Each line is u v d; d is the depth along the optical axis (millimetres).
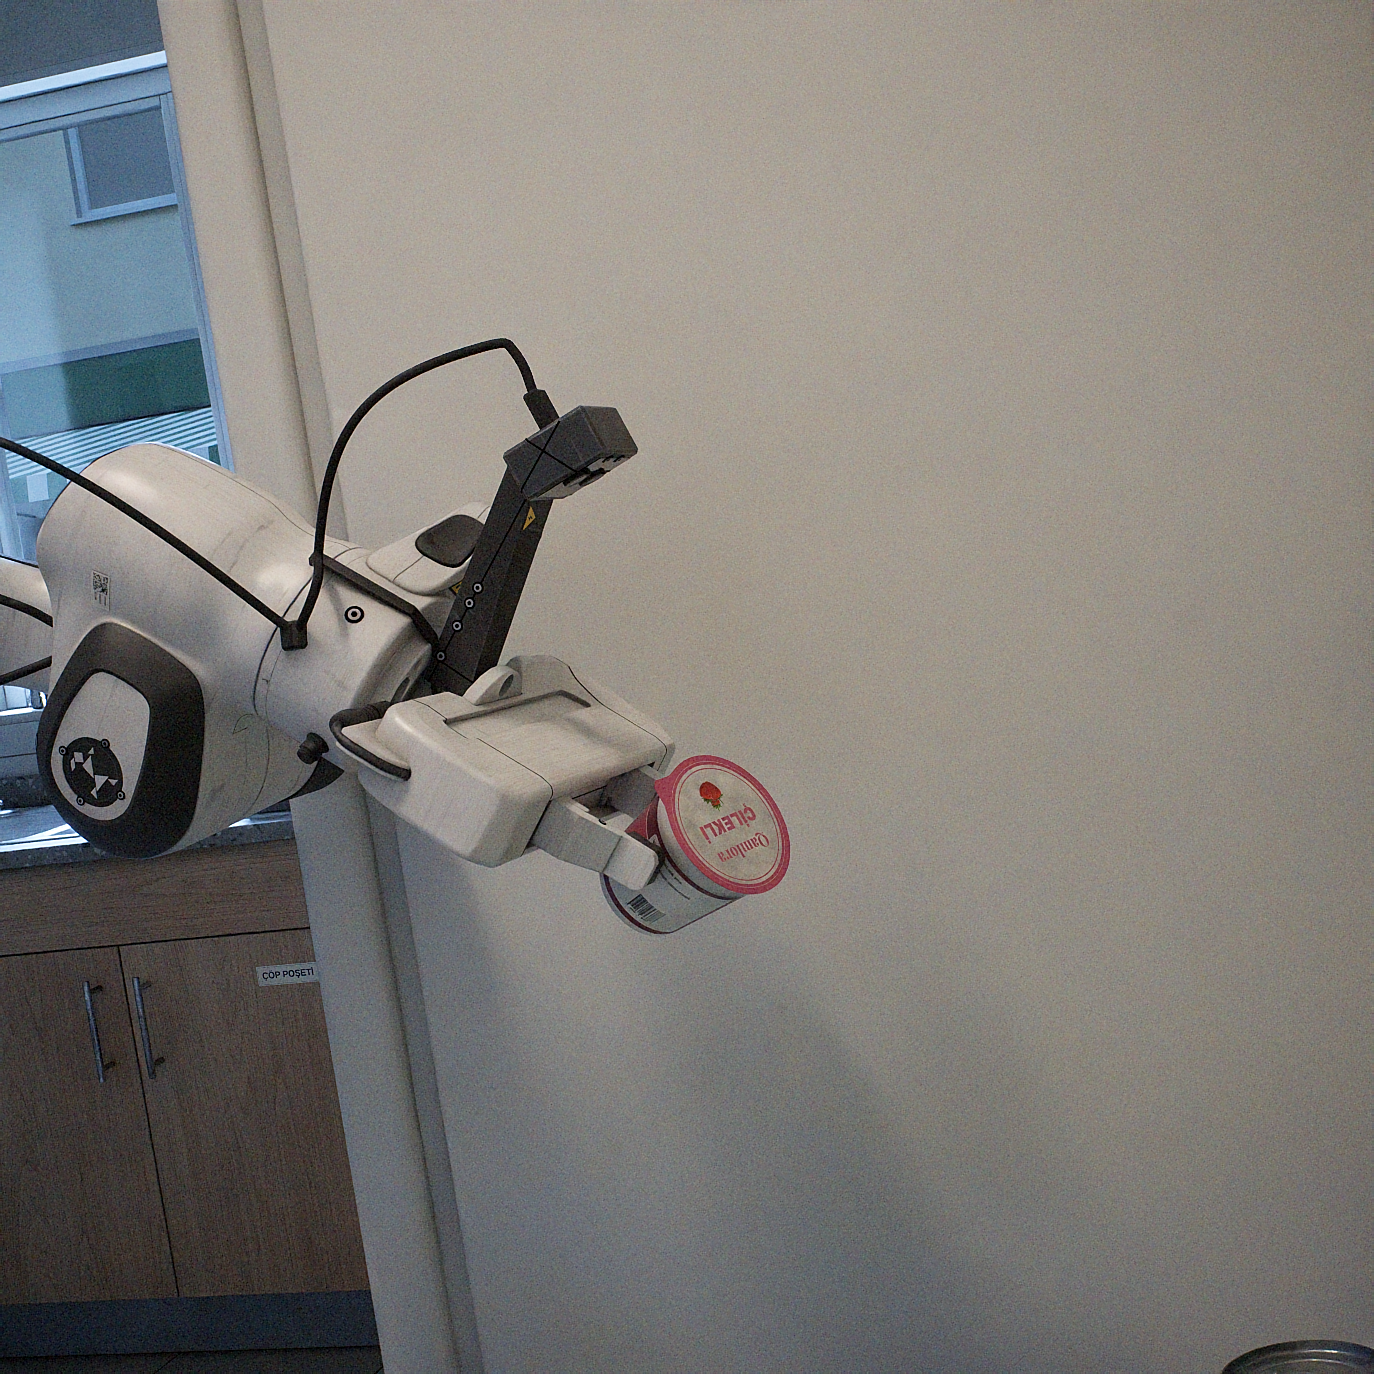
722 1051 1210
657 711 1197
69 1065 4028
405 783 959
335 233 1215
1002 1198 1177
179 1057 3963
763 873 1008
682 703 1193
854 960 1184
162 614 1048
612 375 1181
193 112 1229
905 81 1121
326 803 1258
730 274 1157
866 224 1135
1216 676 1114
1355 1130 1122
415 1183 1273
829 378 1150
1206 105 1083
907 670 1157
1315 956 1117
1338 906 1111
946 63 1114
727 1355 1231
